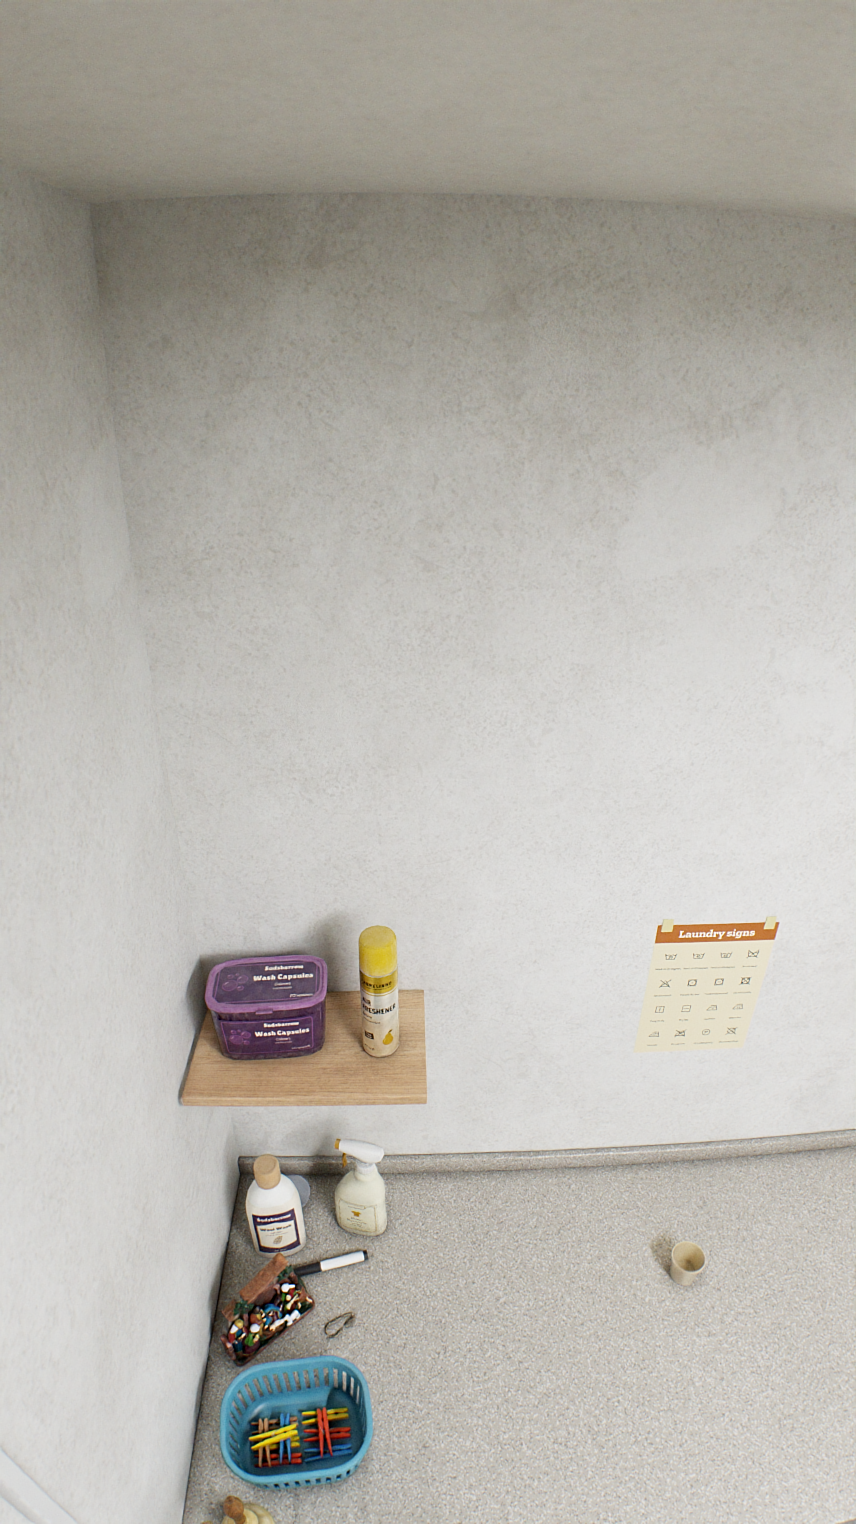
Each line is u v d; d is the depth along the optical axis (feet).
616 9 1.108
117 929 2.944
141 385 2.827
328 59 1.364
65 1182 2.377
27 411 2.186
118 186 2.314
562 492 3.077
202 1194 4.006
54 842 2.415
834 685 3.513
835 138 1.674
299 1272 4.293
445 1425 3.616
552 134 1.856
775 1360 3.852
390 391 2.880
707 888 4.029
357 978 4.226
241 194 2.539
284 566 3.173
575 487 3.069
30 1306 2.063
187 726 3.490
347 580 3.210
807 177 2.070
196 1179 3.907
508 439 2.976
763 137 1.743
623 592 3.277
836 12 0.986
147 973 3.278
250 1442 3.499
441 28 1.221
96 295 2.648
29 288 2.141
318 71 1.427
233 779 3.625
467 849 3.858
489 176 2.323
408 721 3.519
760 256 2.686
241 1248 4.462
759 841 3.903
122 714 3.027
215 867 3.852
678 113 1.628
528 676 3.439
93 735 2.738
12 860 2.141
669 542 3.184
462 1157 4.922
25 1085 2.159
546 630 3.343
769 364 2.868
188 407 2.874
